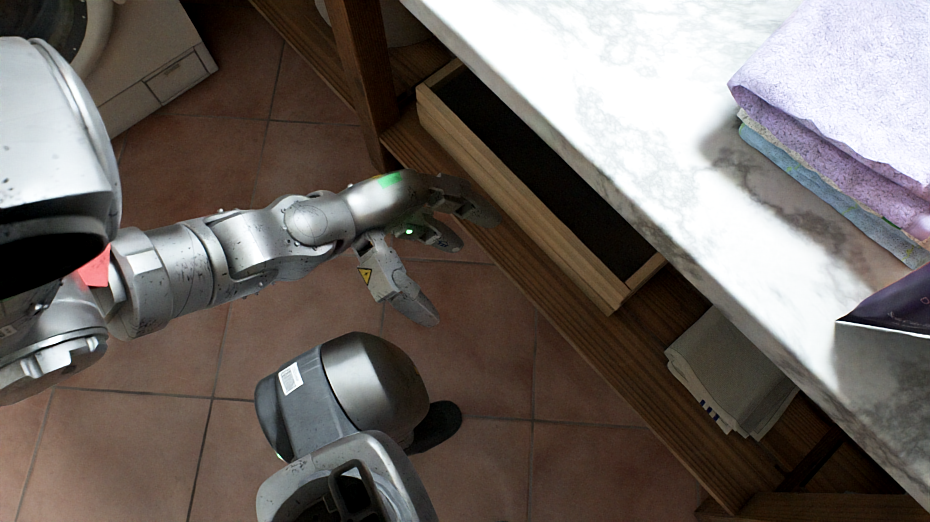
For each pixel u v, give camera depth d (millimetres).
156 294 377
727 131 429
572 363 1256
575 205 1104
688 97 438
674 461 1194
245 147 1416
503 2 465
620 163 421
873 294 358
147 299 373
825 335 382
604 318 1092
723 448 1020
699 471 1008
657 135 428
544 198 1064
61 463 1185
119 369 1245
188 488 1172
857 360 377
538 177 1166
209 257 408
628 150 424
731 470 1009
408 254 1332
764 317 385
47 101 173
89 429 1206
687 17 462
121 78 1298
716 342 1054
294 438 515
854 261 398
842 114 386
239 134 1427
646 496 1172
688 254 401
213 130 1430
